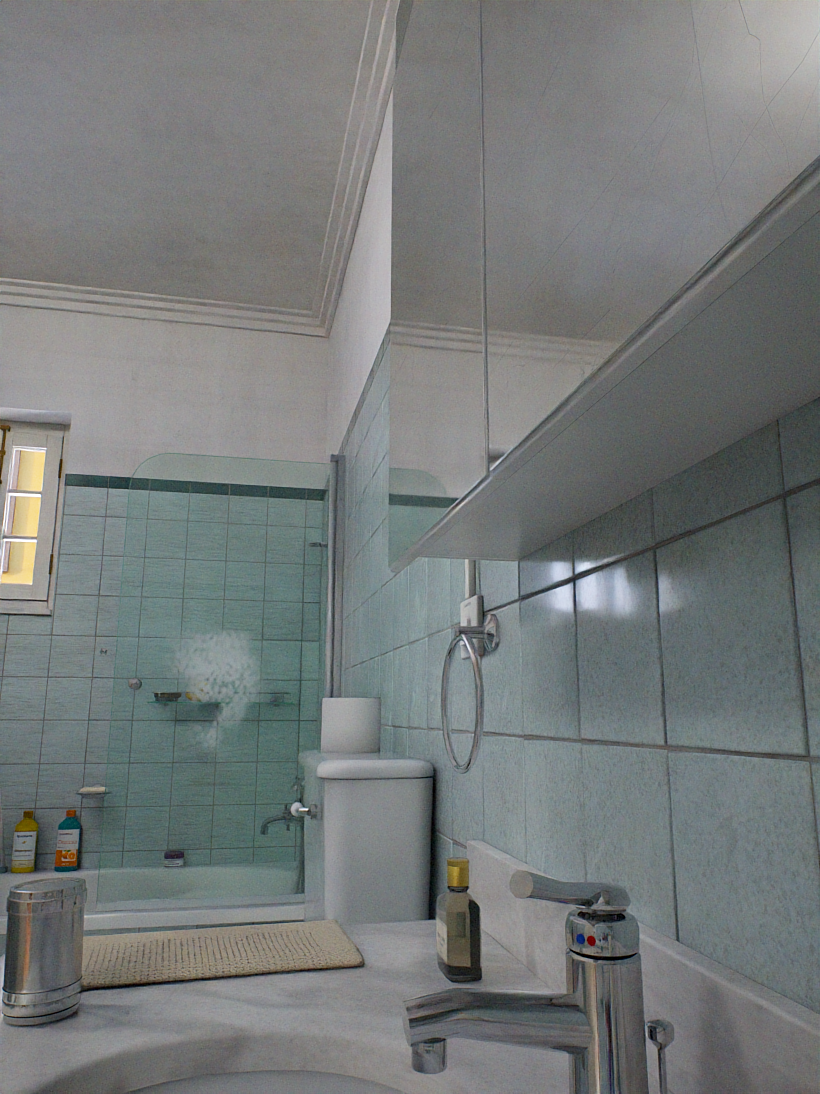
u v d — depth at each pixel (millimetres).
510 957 819
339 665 2445
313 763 1276
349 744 1440
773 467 485
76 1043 601
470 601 1072
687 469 579
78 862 2804
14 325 3141
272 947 820
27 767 2830
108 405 3158
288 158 2420
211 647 2384
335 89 2152
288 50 2025
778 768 467
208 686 2359
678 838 567
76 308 3186
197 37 1987
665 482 608
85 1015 657
